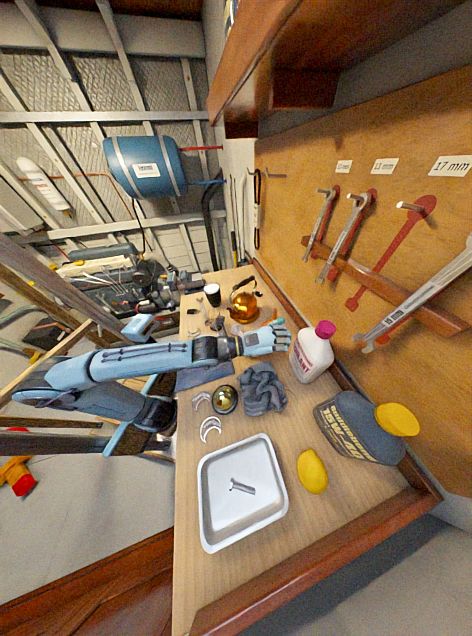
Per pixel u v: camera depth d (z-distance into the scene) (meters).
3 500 0.888
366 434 0.234
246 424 0.390
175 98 1.011
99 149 1.066
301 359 0.397
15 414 1.216
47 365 0.325
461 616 0.167
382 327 0.246
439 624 0.167
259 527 0.263
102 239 1.440
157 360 0.328
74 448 0.501
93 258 1.331
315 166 0.336
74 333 0.551
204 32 0.838
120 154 0.901
